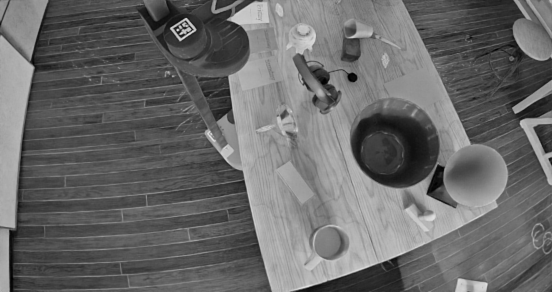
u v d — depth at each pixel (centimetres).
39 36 154.1
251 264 120.4
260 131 92.7
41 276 80.8
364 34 114.5
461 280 131.7
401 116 100.2
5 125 103.7
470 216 89.8
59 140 125.2
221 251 120.6
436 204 90.8
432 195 91.8
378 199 88.7
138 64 167.7
